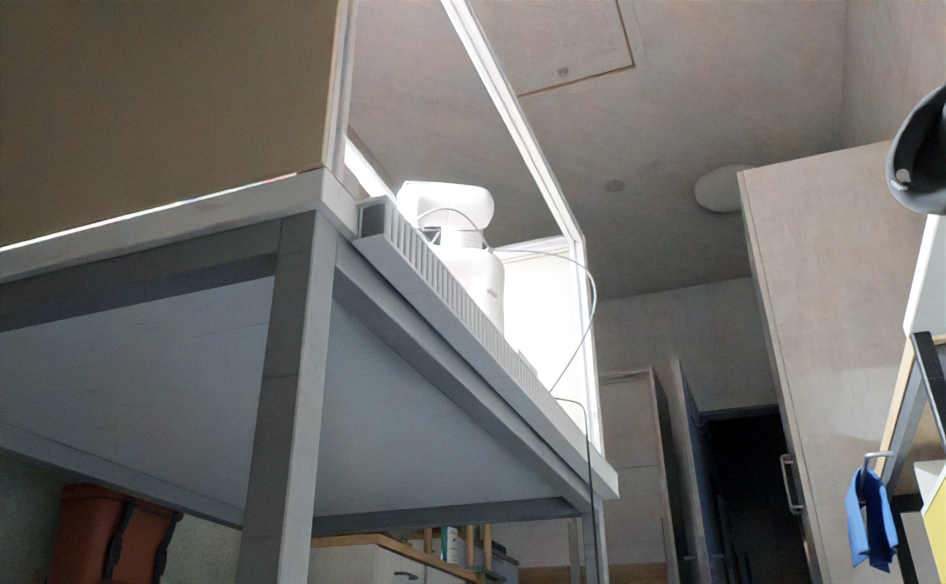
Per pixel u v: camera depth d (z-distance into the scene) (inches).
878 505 59.84
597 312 202.11
